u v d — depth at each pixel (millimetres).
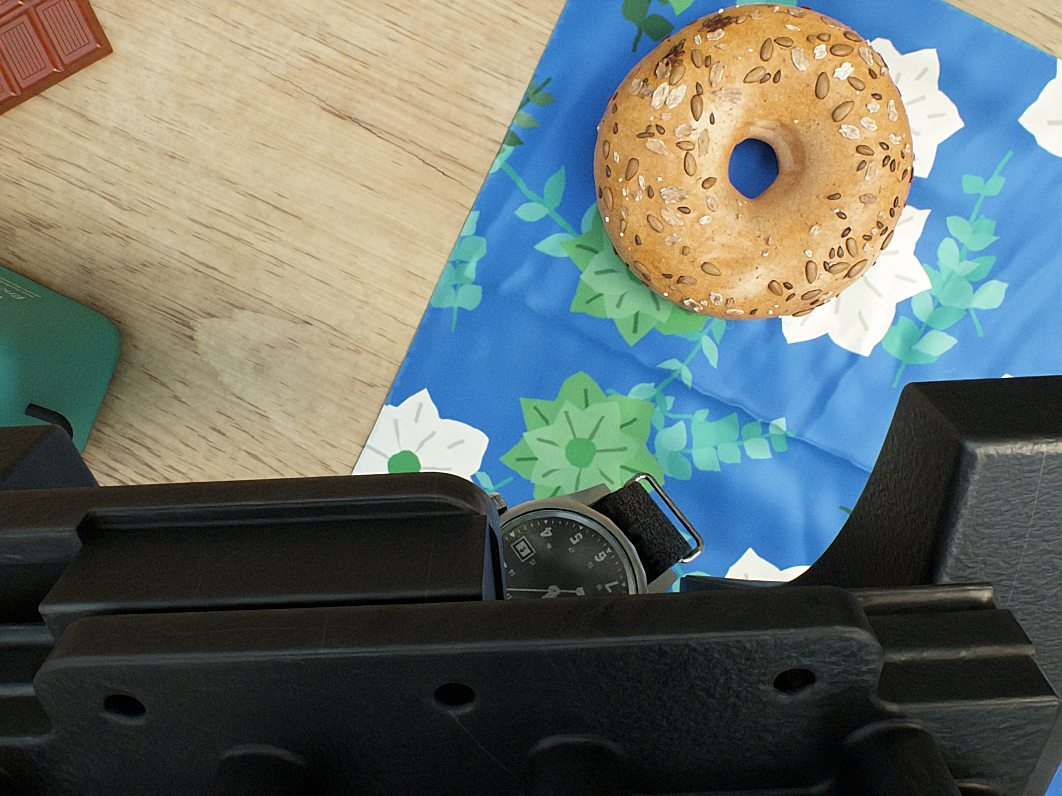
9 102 290
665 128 251
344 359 308
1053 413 61
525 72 285
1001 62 277
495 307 301
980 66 277
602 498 164
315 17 284
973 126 281
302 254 301
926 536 65
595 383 304
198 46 288
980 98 279
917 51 278
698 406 304
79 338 273
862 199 252
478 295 300
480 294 300
